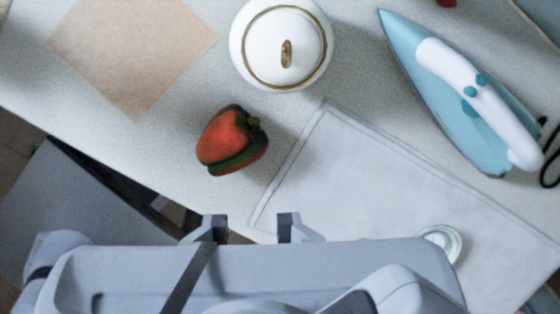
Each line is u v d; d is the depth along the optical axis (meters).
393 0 0.515
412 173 0.614
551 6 0.450
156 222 0.834
